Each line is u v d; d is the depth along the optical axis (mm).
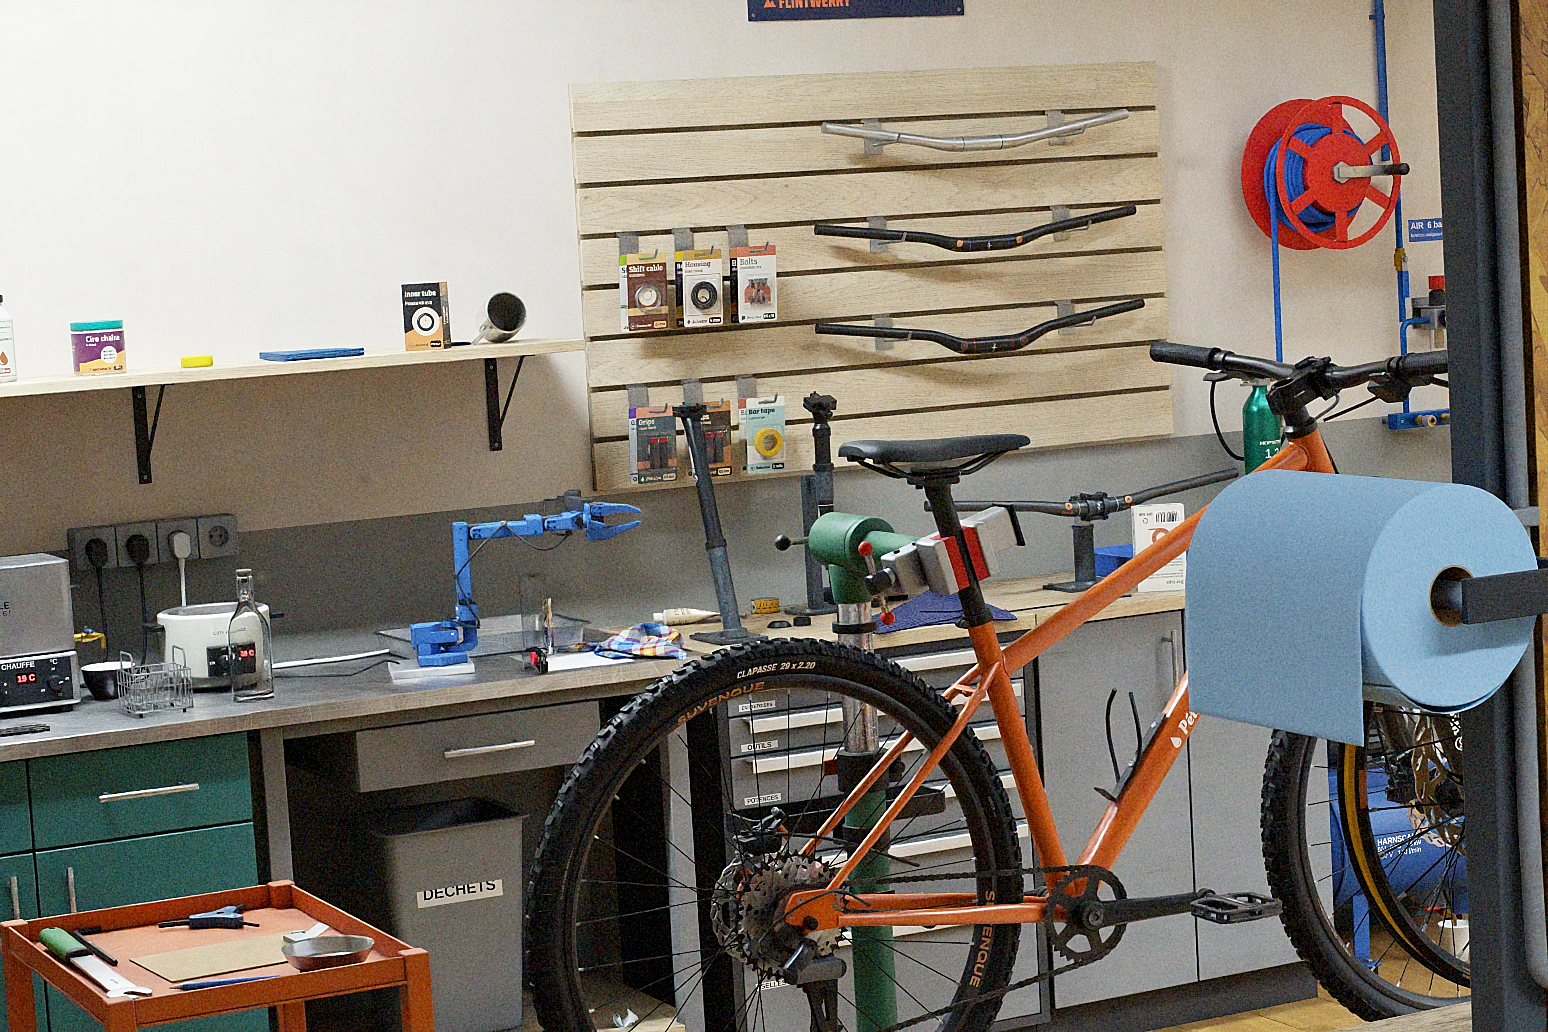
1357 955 6853
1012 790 6237
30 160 5833
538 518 5815
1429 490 2143
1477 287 2259
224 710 5495
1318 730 2177
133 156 5918
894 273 6627
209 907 4134
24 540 5869
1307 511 2212
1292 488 2256
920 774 4242
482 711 5685
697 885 6093
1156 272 6914
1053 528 6856
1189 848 6431
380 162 6134
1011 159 6737
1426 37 7224
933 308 6673
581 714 5766
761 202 6481
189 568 6012
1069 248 6813
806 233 6531
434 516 6225
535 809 6356
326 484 6123
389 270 6155
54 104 5847
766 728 5951
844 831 4622
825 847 6060
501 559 6293
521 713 5714
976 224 6708
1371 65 7160
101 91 5884
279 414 6073
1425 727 2754
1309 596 2175
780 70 6503
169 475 5984
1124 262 6877
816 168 6533
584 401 6353
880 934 4620
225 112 5992
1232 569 2257
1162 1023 6512
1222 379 4821
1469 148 2252
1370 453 7220
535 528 5814
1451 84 2263
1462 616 2126
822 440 6331
